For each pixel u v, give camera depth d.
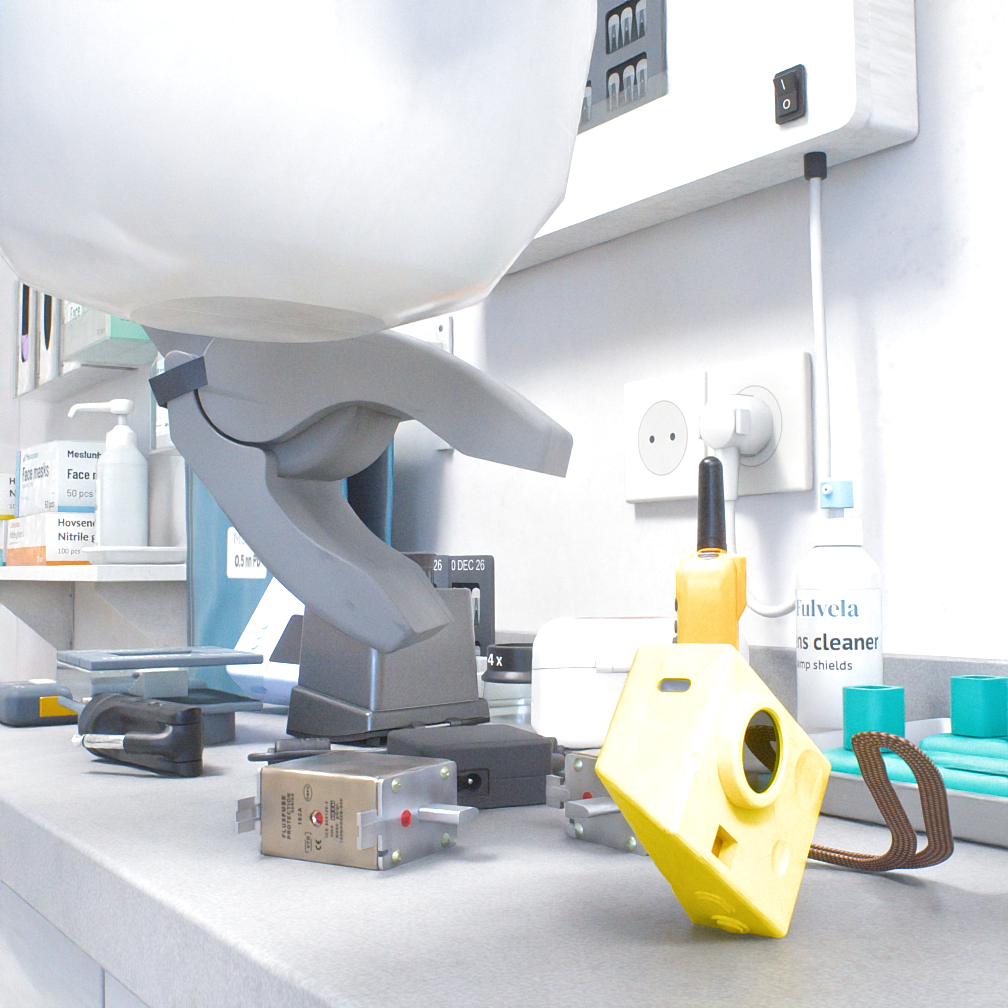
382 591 0.433
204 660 0.681
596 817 0.438
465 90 0.279
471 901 0.362
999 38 0.665
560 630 0.673
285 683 0.816
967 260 0.680
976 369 0.675
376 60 0.263
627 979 0.292
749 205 0.815
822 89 0.689
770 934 0.321
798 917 0.342
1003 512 0.659
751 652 0.789
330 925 0.338
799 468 0.764
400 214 0.279
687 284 0.862
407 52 0.268
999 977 0.288
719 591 0.580
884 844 0.430
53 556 1.615
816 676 0.635
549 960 0.306
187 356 0.437
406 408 0.426
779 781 0.312
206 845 0.437
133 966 0.389
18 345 2.065
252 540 0.433
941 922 0.334
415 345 0.425
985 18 0.672
